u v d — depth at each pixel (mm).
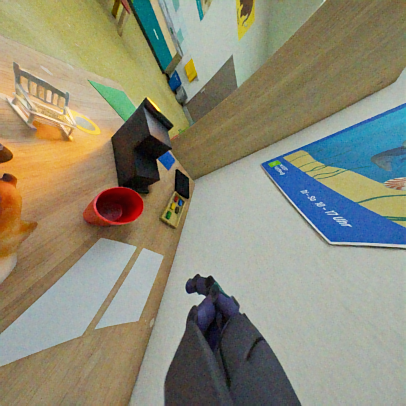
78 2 1713
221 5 3050
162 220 472
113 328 283
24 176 249
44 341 226
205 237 468
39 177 259
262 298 267
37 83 261
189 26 3217
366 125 476
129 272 323
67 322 241
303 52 517
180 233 557
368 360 202
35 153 269
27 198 242
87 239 276
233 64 3364
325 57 527
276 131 689
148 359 317
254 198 482
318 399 201
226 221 470
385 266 240
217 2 3038
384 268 239
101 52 1683
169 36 3033
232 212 489
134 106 571
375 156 376
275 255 306
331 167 408
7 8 1118
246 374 51
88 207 248
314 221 314
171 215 533
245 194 529
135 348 311
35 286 226
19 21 1133
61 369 236
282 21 2694
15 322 213
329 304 232
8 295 213
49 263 237
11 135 260
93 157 340
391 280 231
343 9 478
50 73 353
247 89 576
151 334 344
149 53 3075
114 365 281
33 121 288
